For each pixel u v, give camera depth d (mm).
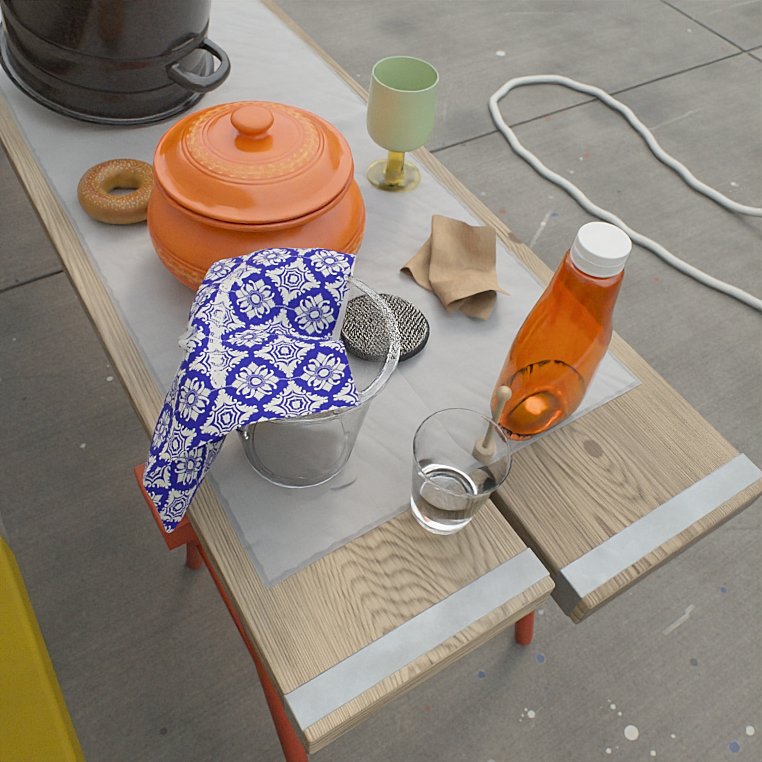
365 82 2284
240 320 590
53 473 1369
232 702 1145
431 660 576
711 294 1801
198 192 681
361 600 602
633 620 1273
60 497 1340
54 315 1607
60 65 893
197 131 711
